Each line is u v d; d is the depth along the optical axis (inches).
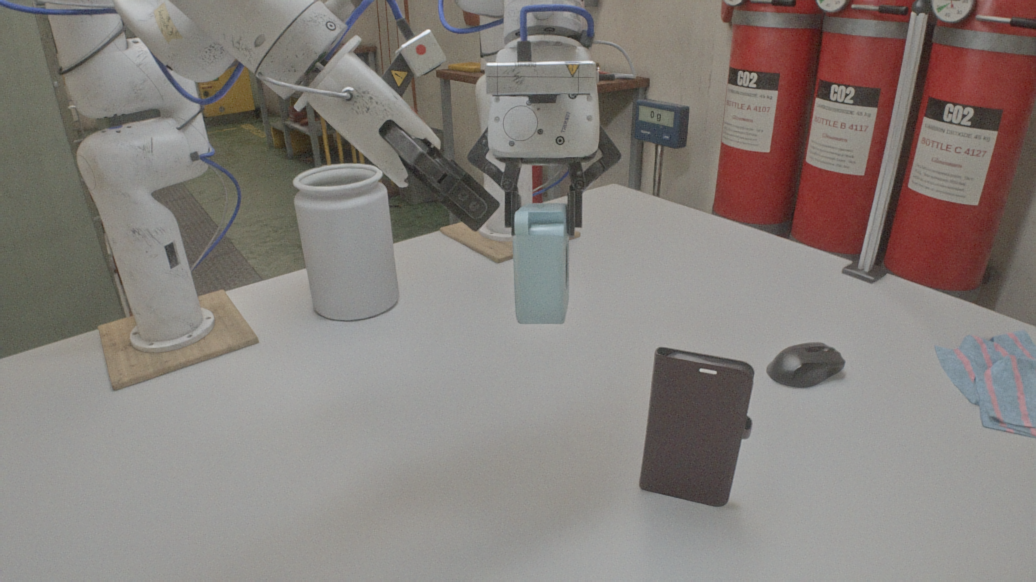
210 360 33.87
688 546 22.14
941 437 26.81
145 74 29.43
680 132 86.98
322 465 26.32
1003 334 32.04
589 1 100.73
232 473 25.82
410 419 29.14
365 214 35.13
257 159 198.14
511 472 25.87
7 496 24.07
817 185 68.49
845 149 64.63
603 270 43.63
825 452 26.35
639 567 21.39
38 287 66.11
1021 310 64.01
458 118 148.36
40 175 62.47
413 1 149.20
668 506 23.94
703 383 21.54
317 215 34.44
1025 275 62.73
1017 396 27.93
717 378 21.24
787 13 66.13
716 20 85.17
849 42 60.48
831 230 68.91
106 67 27.94
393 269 38.59
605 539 22.57
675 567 21.33
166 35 18.25
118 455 26.69
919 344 34.00
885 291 40.03
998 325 35.64
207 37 18.67
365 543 22.53
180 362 32.95
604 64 105.19
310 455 26.89
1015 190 61.27
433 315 38.19
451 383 31.73
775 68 69.21
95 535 22.46
